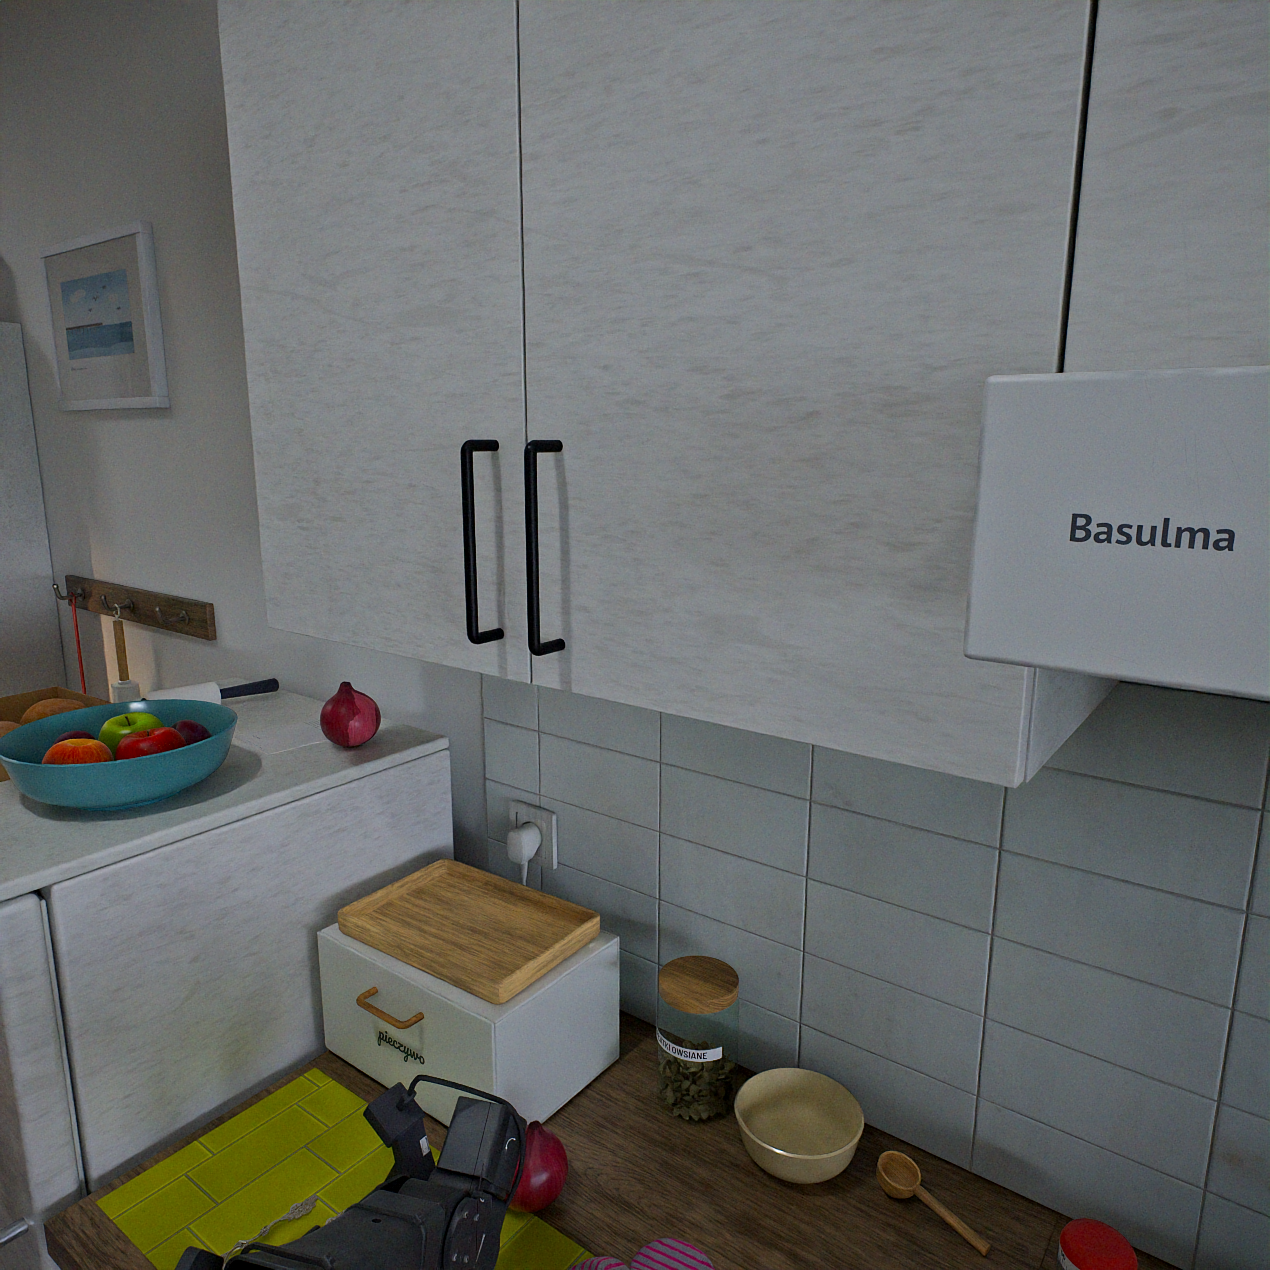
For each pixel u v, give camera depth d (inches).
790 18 22.09
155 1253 34.47
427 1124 41.02
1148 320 18.71
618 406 27.00
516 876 52.26
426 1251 24.70
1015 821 34.75
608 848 47.61
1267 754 29.55
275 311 36.18
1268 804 29.76
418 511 33.05
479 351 29.98
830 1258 34.36
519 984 39.14
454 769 54.42
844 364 22.69
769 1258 34.36
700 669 26.78
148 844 38.21
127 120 64.19
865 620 23.46
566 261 27.27
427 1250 24.76
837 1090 40.19
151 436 69.33
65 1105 36.86
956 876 36.51
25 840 37.75
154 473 69.97
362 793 46.68
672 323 25.44
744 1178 38.07
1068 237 19.40
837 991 40.70
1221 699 30.06
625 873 47.18
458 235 29.70
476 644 30.67
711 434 25.27
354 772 46.16
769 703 25.57
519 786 50.89
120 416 71.70
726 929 43.85
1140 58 18.08
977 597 16.20
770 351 23.82
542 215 27.53
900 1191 36.39
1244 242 17.57
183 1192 37.25
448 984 39.97
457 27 28.31
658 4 24.12
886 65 20.95
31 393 80.60
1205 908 31.35
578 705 47.23
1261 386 13.28
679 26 23.86
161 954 39.22
